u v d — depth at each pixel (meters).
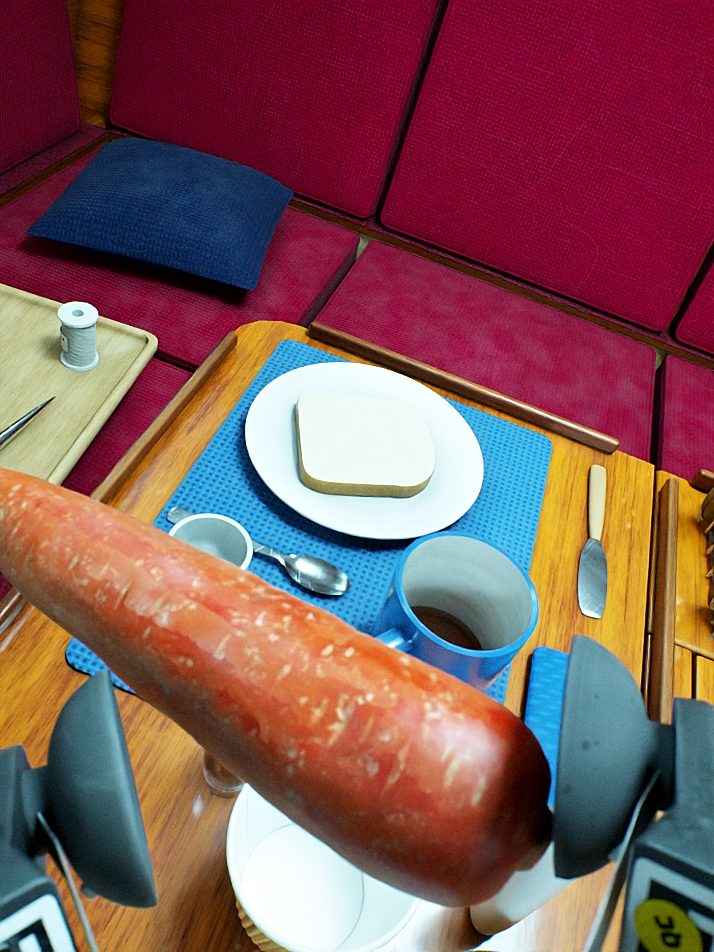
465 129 1.334
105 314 1.122
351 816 0.126
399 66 1.321
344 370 0.648
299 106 1.382
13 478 0.179
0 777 0.117
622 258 1.364
